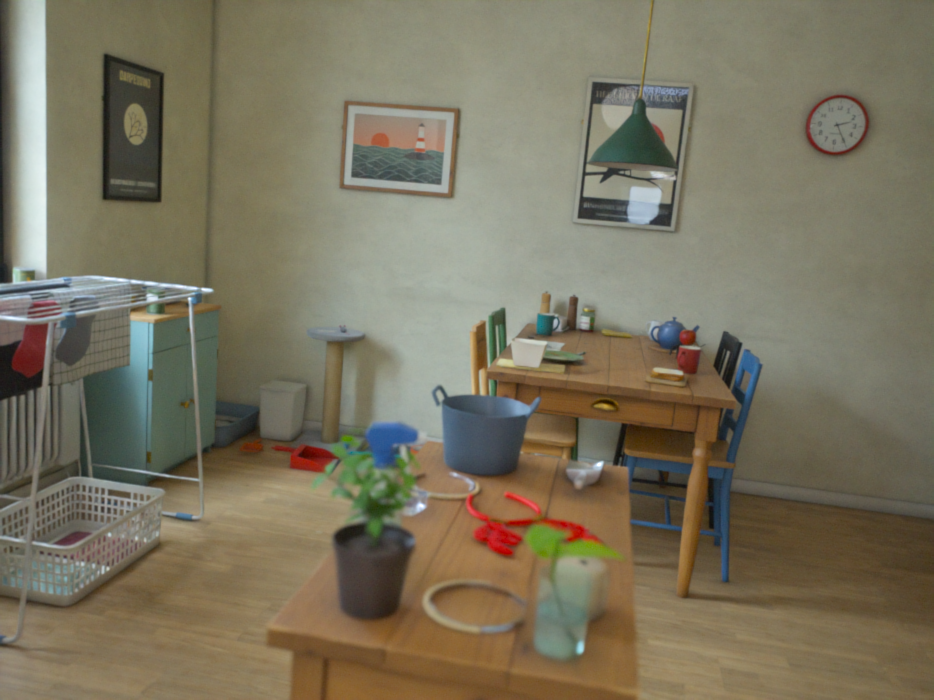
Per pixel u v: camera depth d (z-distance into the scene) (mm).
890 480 4025
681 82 3901
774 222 3928
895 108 3757
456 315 4276
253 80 4266
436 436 4402
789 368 4024
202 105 4236
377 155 4205
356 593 1043
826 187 3862
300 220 4343
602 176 4025
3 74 3106
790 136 3854
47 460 3161
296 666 1045
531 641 1036
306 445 4083
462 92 4088
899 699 2379
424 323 4314
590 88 3961
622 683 960
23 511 2750
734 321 4034
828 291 3935
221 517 3257
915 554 3526
